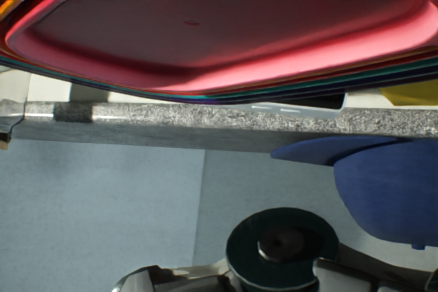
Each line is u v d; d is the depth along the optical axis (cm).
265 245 7.1
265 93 29.9
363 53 19.6
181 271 7.2
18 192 104.6
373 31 18.9
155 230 152.6
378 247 154.6
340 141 52.3
